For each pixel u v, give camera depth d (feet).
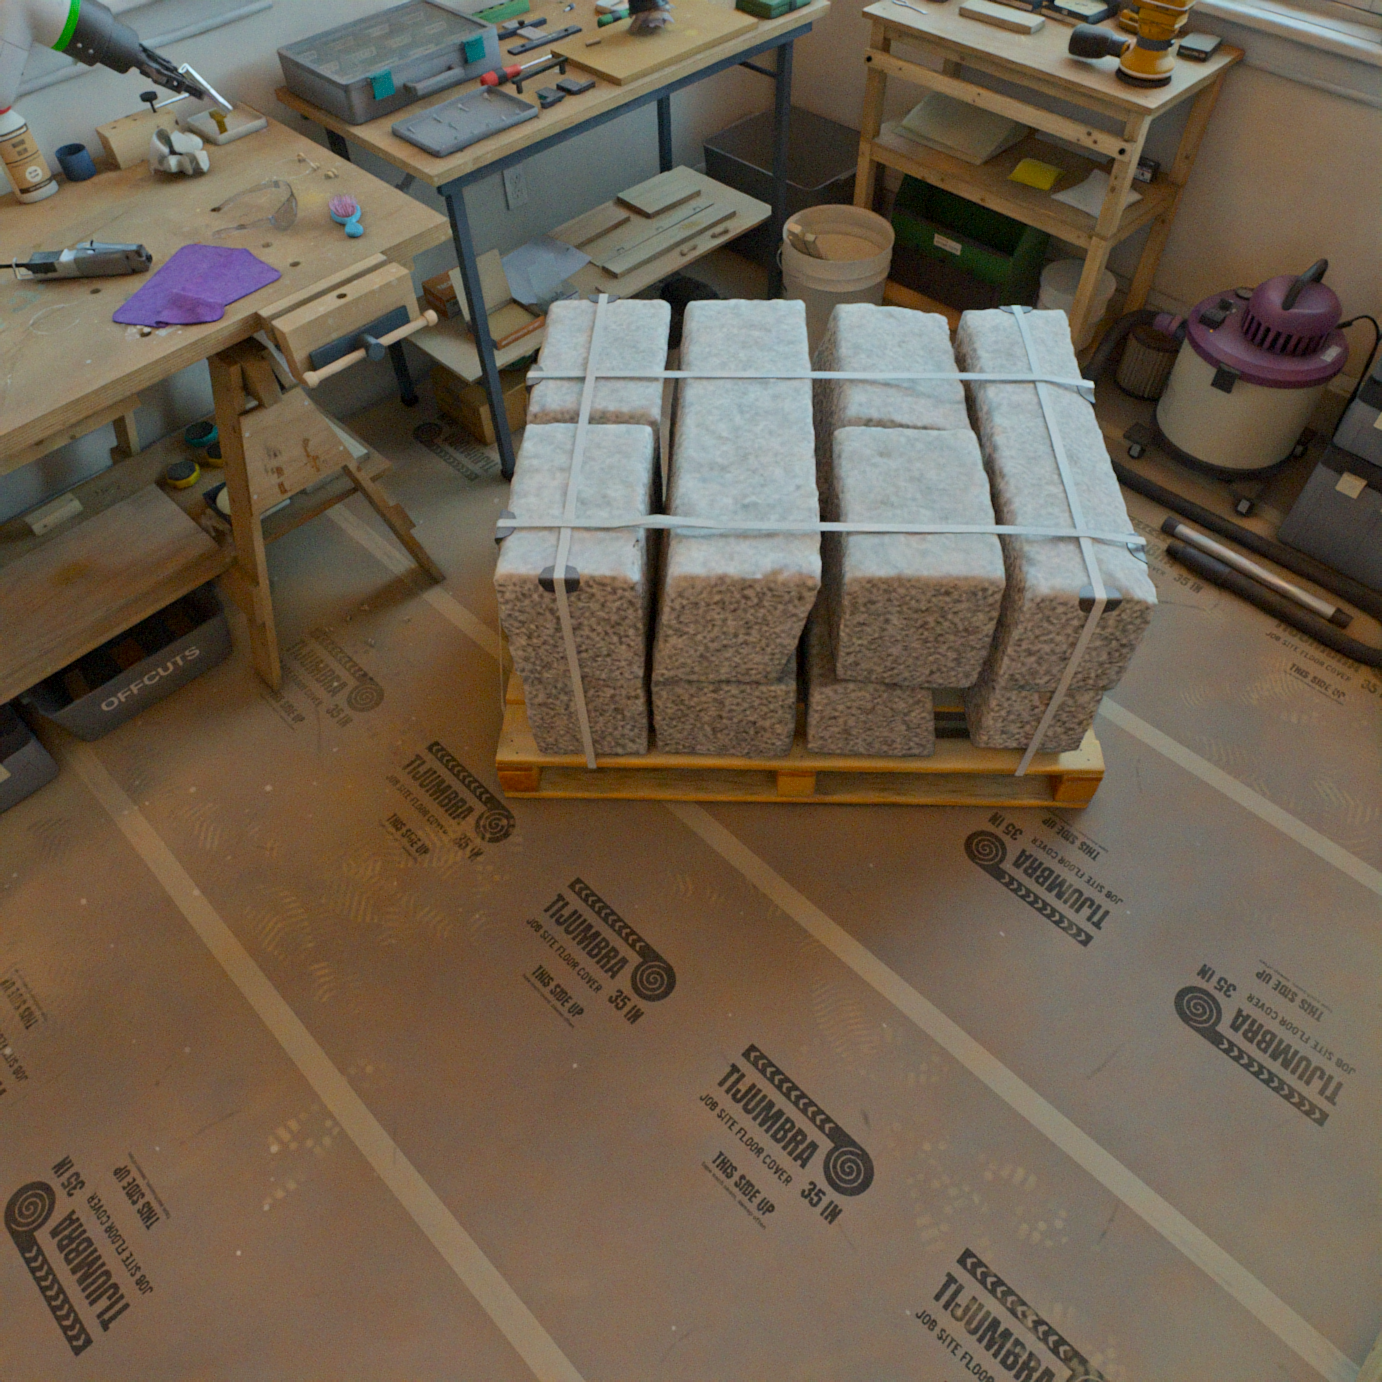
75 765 7.234
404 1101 5.807
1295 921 6.356
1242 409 7.995
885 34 8.309
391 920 6.481
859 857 6.689
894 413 6.114
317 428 6.517
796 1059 5.913
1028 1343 5.038
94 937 6.440
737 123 10.652
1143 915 6.404
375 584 8.239
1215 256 8.843
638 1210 5.445
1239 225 8.548
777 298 10.238
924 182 9.864
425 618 8.009
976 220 9.870
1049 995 6.109
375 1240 5.375
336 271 5.865
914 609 5.396
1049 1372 4.961
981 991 6.133
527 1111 5.764
